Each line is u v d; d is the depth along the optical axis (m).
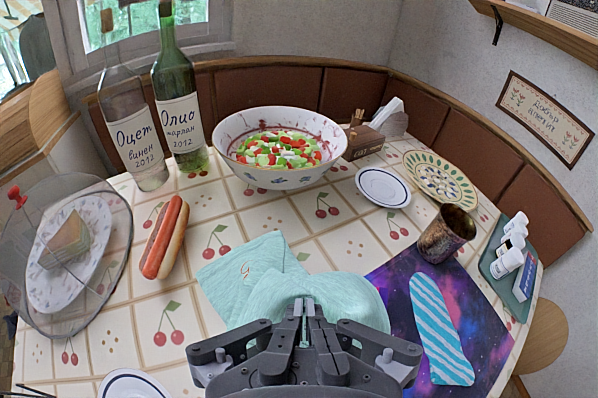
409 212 0.342
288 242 0.277
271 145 0.348
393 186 0.377
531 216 0.484
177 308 0.195
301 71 0.745
